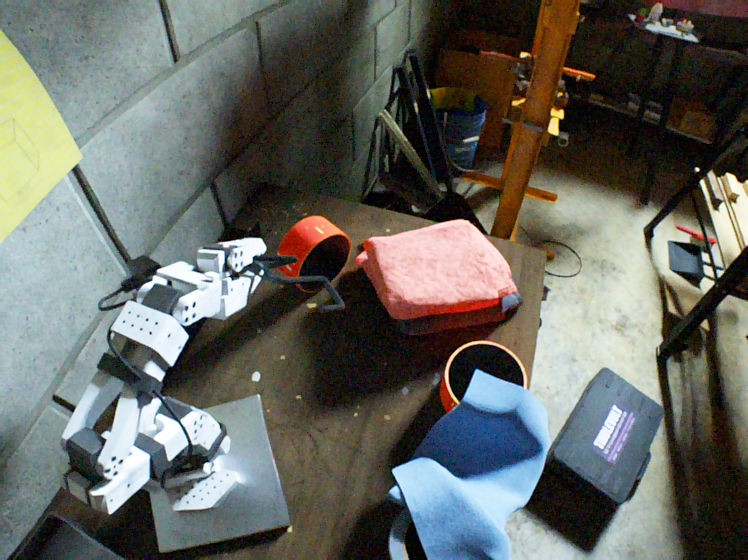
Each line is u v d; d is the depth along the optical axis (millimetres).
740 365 1383
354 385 532
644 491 1114
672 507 1071
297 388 528
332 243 575
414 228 707
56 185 349
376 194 1545
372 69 1193
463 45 2132
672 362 1408
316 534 416
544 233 1824
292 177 912
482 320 576
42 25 281
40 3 275
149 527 404
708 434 1214
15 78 273
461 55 1875
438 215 1346
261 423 485
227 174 668
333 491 448
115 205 446
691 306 1511
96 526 396
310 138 939
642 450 1098
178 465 289
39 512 397
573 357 1437
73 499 412
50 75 301
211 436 384
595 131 2432
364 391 528
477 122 1803
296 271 557
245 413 492
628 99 2210
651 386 1350
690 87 2216
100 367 271
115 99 389
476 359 503
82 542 380
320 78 886
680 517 1049
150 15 385
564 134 1245
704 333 1486
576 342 1476
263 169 779
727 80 1984
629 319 1537
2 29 259
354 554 403
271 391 525
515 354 560
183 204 581
